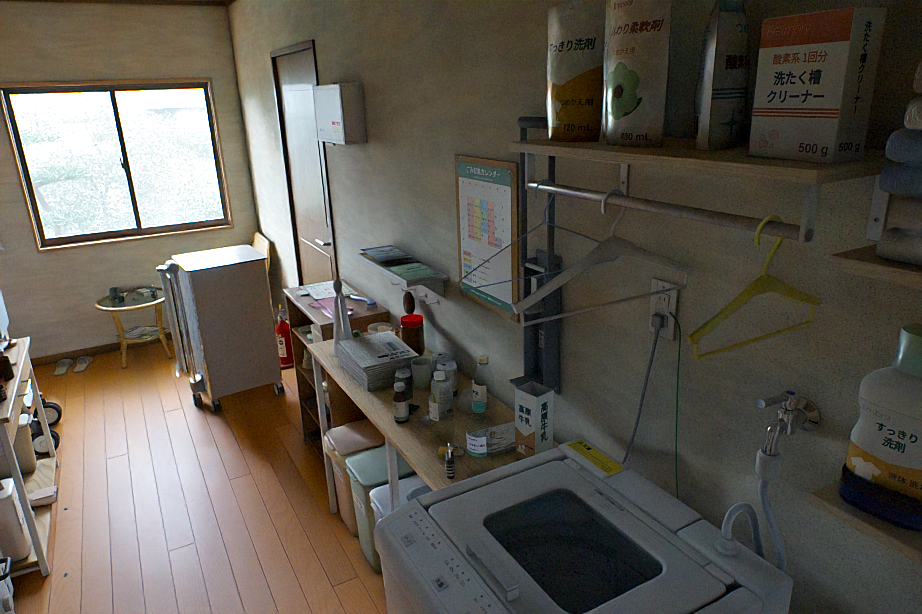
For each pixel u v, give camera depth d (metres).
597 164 1.444
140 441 3.478
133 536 2.720
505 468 1.430
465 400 1.983
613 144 1.115
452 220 2.115
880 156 0.833
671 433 1.397
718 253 1.197
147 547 2.649
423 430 1.891
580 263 1.088
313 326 2.891
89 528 2.782
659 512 1.256
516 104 1.675
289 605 2.319
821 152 0.786
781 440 1.153
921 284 0.681
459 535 1.220
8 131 4.098
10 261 4.299
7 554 2.467
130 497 2.989
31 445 3.089
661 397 1.404
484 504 1.308
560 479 1.381
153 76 4.415
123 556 2.602
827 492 0.893
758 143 0.870
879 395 0.818
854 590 1.081
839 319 1.016
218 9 4.498
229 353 3.724
